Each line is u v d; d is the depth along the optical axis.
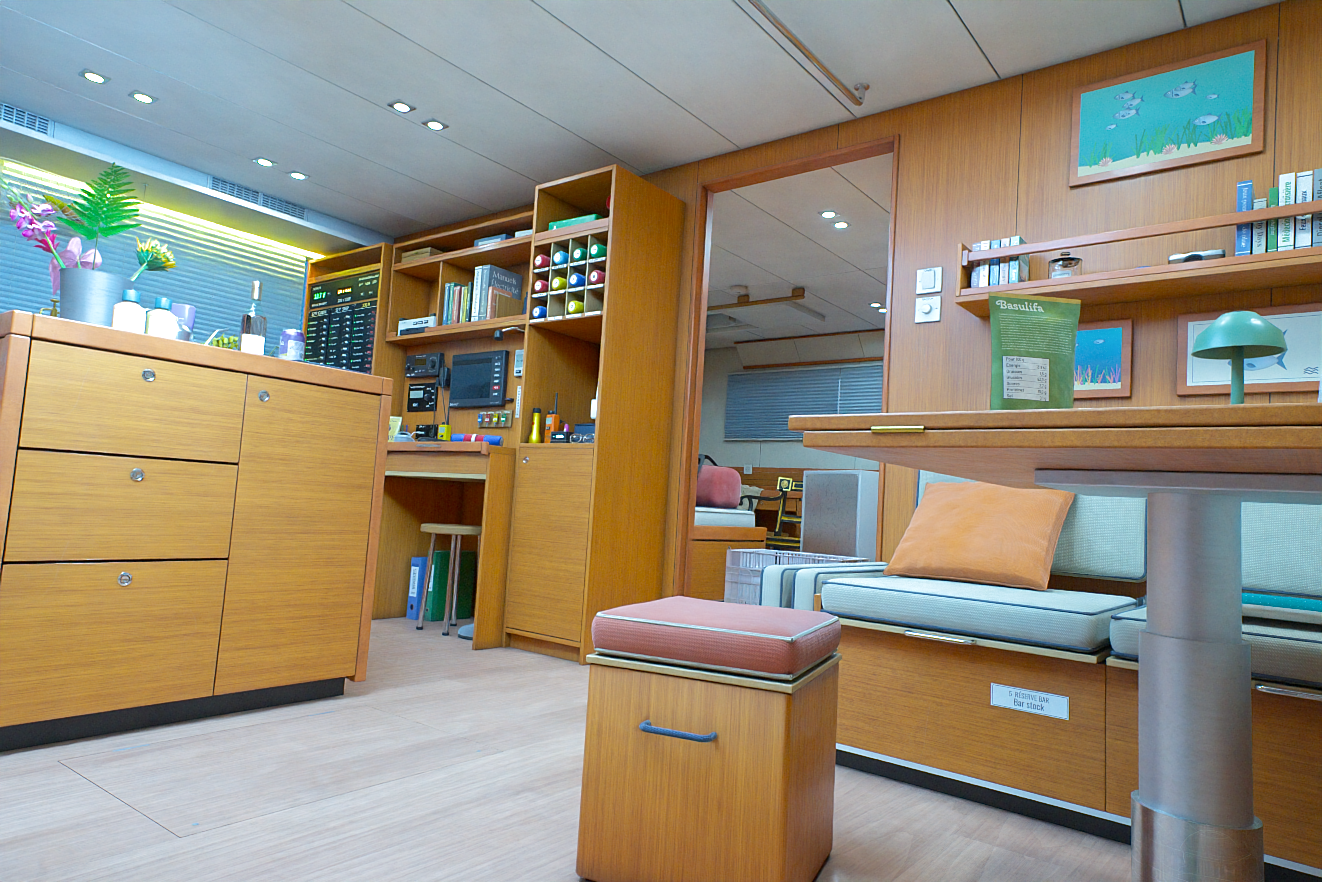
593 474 3.104
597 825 1.314
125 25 2.798
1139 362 2.436
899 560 2.210
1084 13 2.405
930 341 2.821
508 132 3.371
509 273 4.055
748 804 1.221
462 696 2.478
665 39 2.639
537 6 2.511
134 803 1.558
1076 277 2.366
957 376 2.753
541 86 2.984
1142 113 2.486
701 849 1.243
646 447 3.336
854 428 0.968
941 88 2.840
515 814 1.586
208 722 2.087
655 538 3.381
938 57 2.656
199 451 2.059
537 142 3.446
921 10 2.423
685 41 2.643
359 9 2.595
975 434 0.881
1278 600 1.540
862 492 4.405
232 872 1.302
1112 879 1.481
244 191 4.215
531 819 1.566
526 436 3.400
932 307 2.820
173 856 1.349
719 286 5.466
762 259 4.832
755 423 7.189
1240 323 1.180
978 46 2.595
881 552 2.849
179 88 3.207
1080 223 2.572
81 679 1.873
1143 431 0.788
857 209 3.971
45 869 1.293
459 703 2.394
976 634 1.784
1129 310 2.465
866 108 3.001
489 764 1.869
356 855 1.378
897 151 2.959
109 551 1.912
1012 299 1.114
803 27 2.533
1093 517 2.200
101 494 1.899
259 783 1.684
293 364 2.241
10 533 1.774
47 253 3.878
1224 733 1.059
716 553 4.603
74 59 3.054
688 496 3.418
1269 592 1.965
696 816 1.251
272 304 4.685
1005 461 1.036
